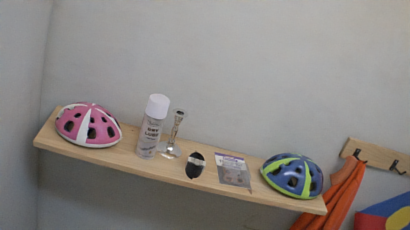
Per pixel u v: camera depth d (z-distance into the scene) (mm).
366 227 1452
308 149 1312
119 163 1055
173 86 1184
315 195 1166
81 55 1126
